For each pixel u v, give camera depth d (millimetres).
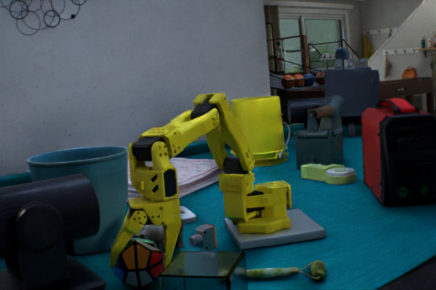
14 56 2480
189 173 1317
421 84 5629
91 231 650
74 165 811
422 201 978
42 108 2591
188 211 1052
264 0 8592
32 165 832
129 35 2858
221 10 3221
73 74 2679
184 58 3085
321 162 1394
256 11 3391
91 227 644
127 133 2895
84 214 632
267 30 8714
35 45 2542
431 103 5921
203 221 1014
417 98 8316
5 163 2492
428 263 593
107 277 752
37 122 2580
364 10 10282
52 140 2635
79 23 2675
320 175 1282
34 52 2542
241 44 3334
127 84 2874
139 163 693
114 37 2804
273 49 8158
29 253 576
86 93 2732
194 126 723
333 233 869
